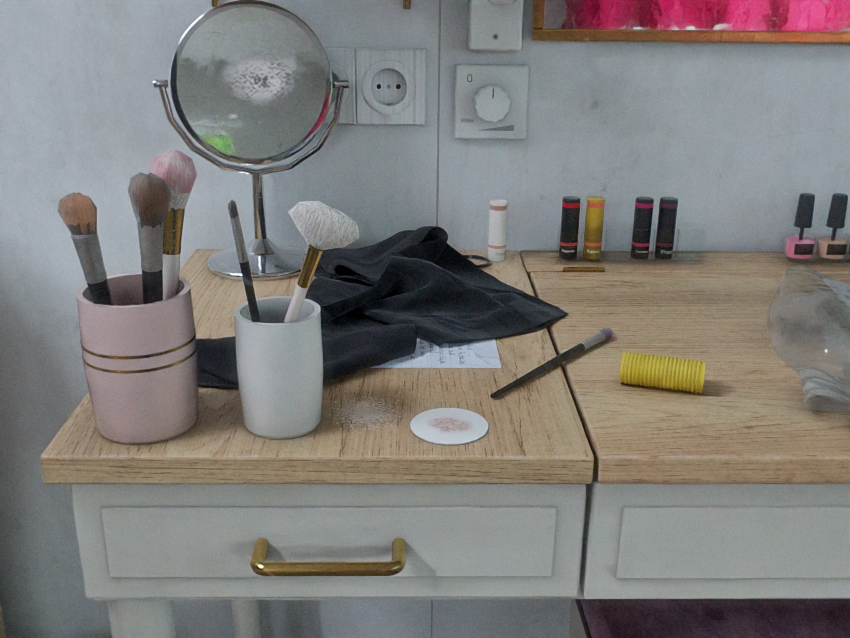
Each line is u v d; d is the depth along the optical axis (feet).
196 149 3.179
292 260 3.277
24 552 4.035
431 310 2.864
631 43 3.331
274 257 3.271
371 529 2.170
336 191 3.501
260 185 3.233
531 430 2.187
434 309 2.868
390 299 2.862
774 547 2.208
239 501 2.147
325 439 2.135
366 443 2.120
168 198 1.926
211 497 2.142
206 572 2.204
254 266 3.210
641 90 3.390
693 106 3.414
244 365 2.084
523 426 2.205
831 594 2.268
